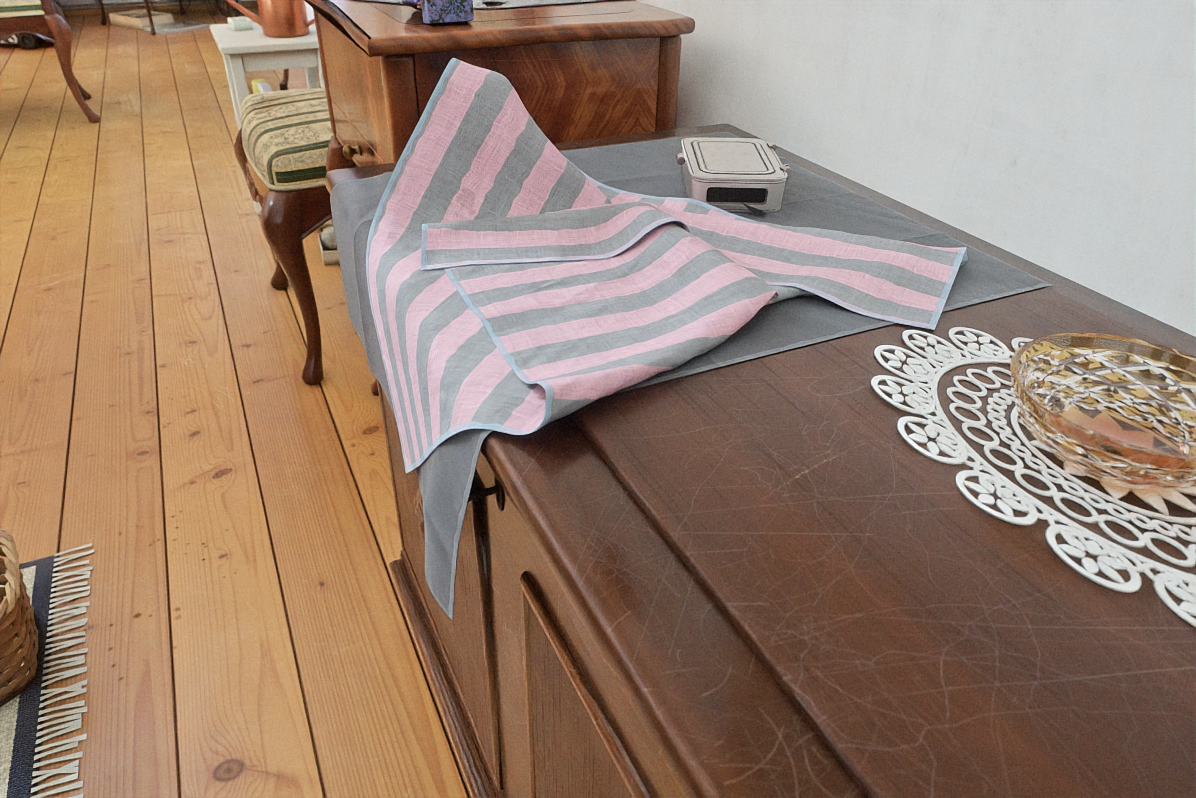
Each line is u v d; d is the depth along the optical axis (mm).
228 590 1186
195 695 1038
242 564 1230
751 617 341
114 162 2798
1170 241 610
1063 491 412
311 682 1056
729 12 1030
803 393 485
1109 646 331
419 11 1006
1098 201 653
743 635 339
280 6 1990
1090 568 365
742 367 508
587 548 382
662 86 1048
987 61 716
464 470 476
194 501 1347
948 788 279
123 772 950
